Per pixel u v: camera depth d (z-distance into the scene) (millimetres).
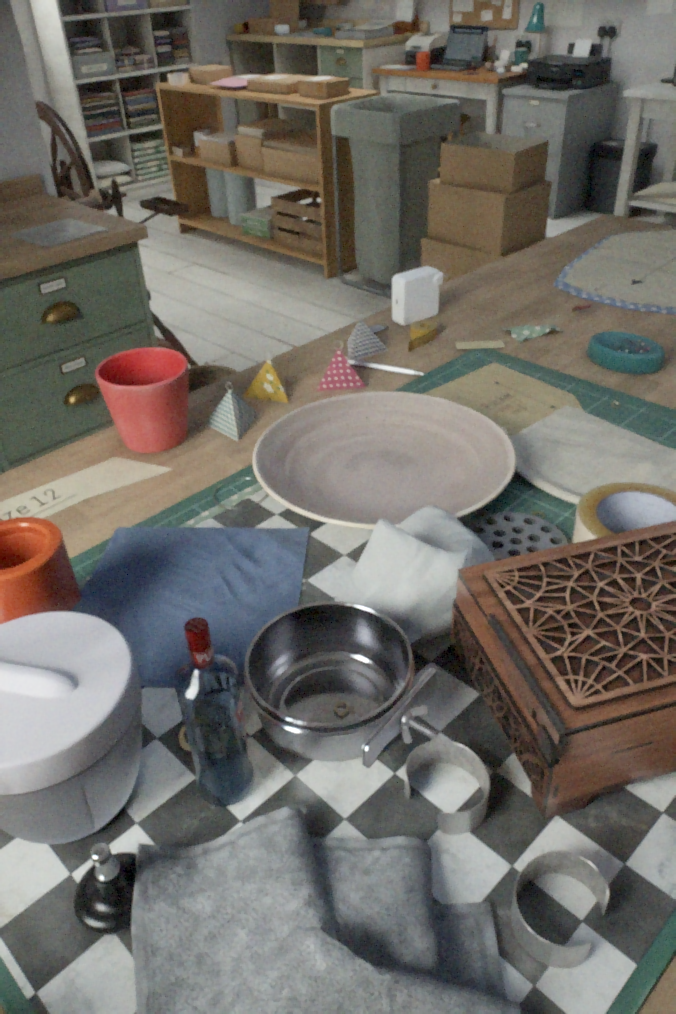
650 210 4861
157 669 650
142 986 440
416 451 902
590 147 4749
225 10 5863
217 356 3368
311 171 3881
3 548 663
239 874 481
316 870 482
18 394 1933
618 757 508
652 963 452
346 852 504
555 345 1145
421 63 4935
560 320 1219
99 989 452
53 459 941
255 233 4439
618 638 531
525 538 758
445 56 5152
